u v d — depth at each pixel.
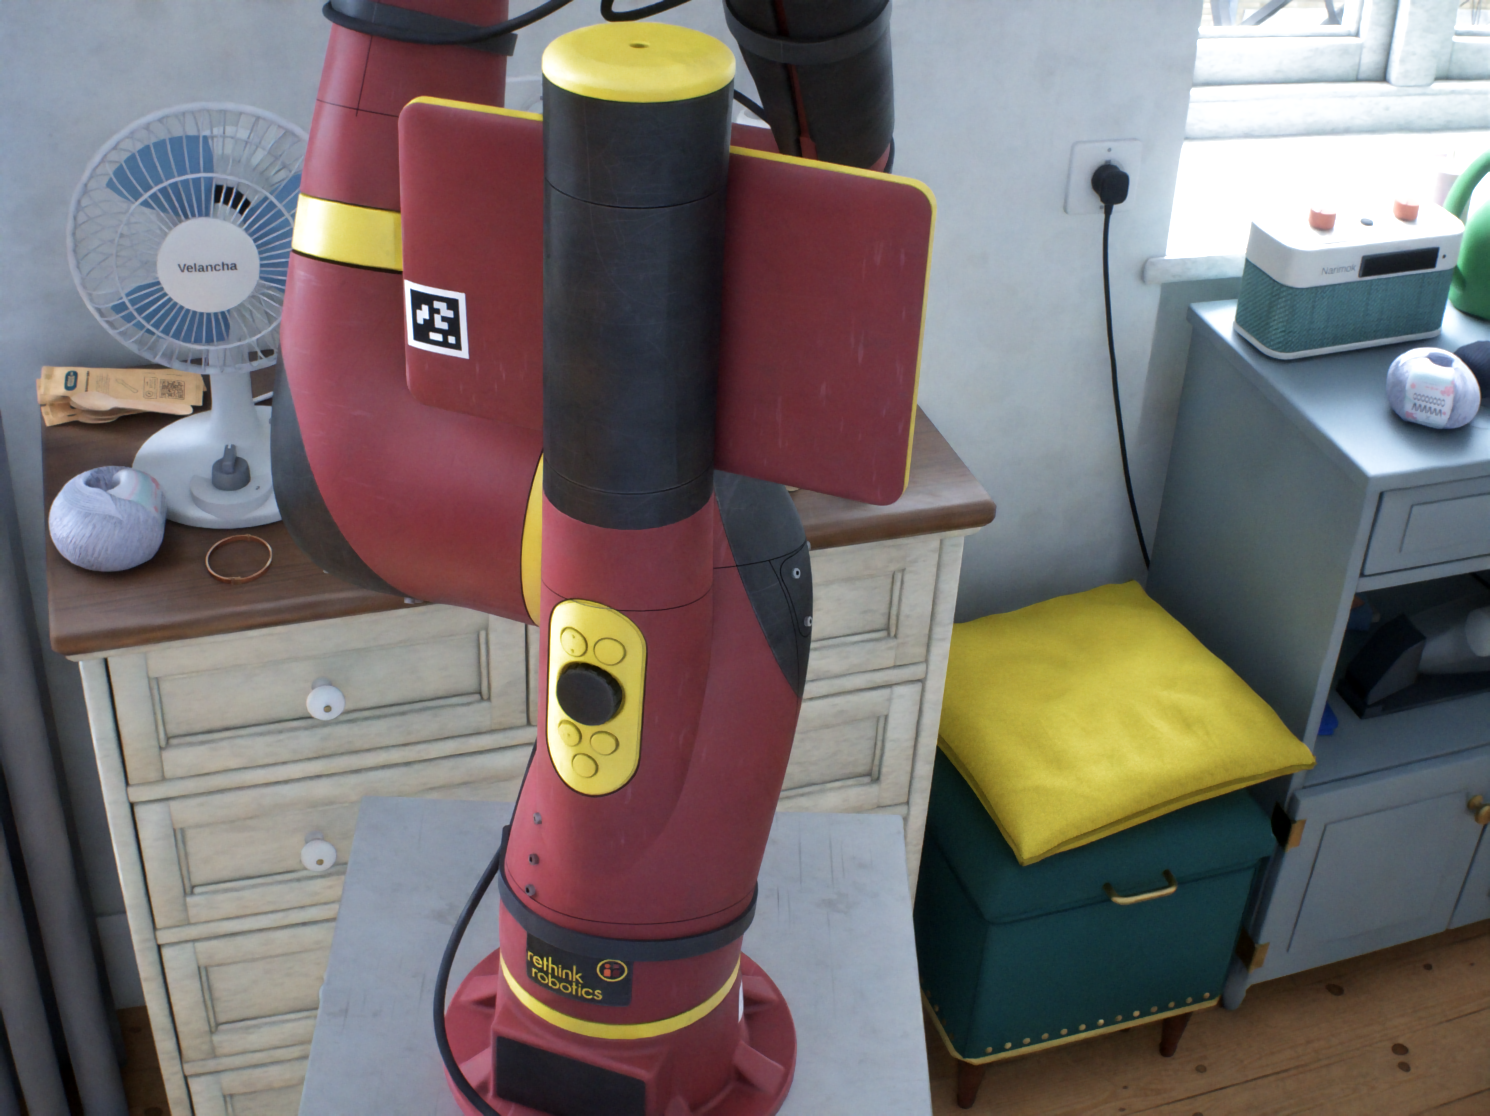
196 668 1.543
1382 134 2.519
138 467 1.633
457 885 1.276
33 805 1.855
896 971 1.230
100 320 1.522
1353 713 2.222
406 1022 1.173
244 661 1.554
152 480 1.543
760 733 1.015
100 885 2.161
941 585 1.736
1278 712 2.113
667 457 0.902
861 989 1.216
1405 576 1.984
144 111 1.707
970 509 1.675
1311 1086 2.232
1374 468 1.882
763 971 1.212
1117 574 2.465
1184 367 2.318
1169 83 2.026
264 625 1.517
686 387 0.887
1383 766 2.143
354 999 1.186
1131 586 2.247
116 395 1.725
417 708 1.636
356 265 1.041
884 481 0.923
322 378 1.040
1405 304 2.073
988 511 1.680
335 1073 1.134
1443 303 2.098
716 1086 1.120
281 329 1.069
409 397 1.034
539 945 1.046
